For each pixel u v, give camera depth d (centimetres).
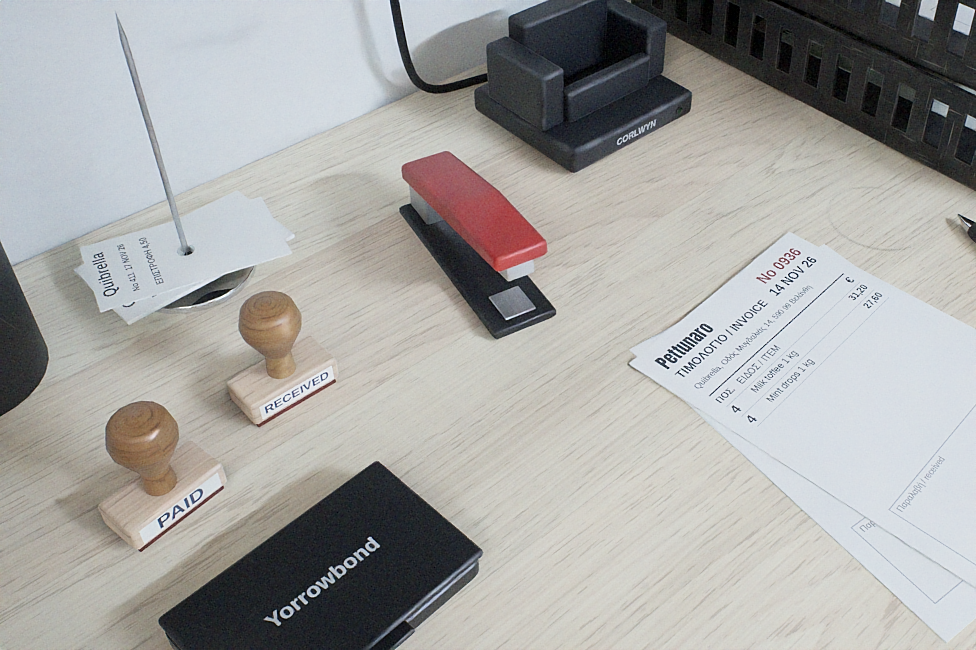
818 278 61.5
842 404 54.3
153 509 46.2
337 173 67.6
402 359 55.8
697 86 76.8
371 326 57.6
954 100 66.0
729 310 59.2
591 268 61.7
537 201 66.2
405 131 71.3
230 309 58.2
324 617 42.7
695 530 48.6
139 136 62.1
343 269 60.9
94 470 49.9
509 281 59.6
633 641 44.4
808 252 63.2
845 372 56.0
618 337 57.6
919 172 69.9
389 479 47.9
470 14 75.5
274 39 65.2
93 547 46.8
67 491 49.0
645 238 63.9
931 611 45.9
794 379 55.5
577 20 70.4
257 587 43.6
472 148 70.1
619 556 47.4
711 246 63.6
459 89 75.4
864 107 74.8
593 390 54.7
